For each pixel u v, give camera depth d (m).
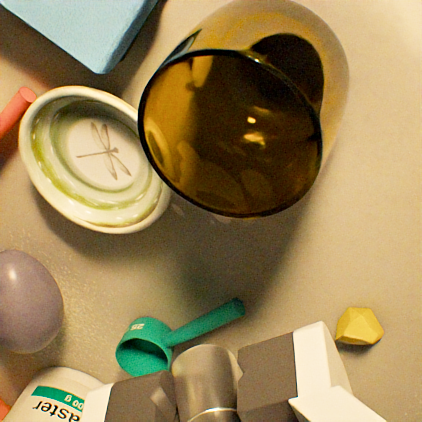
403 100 0.331
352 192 0.372
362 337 0.411
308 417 0.093
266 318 0.449
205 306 0.461
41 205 0.456
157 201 0.394
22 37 0.382
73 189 0.420
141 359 0.492
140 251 0.451
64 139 0.404
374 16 0.312
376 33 0.316
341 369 0.113
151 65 0.366
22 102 0.393
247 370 0.107
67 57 0.380
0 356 0.585
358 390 0.462
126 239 0.448
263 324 0.453
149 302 0.477
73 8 0.326
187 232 0.428
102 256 0.465
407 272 0.391
